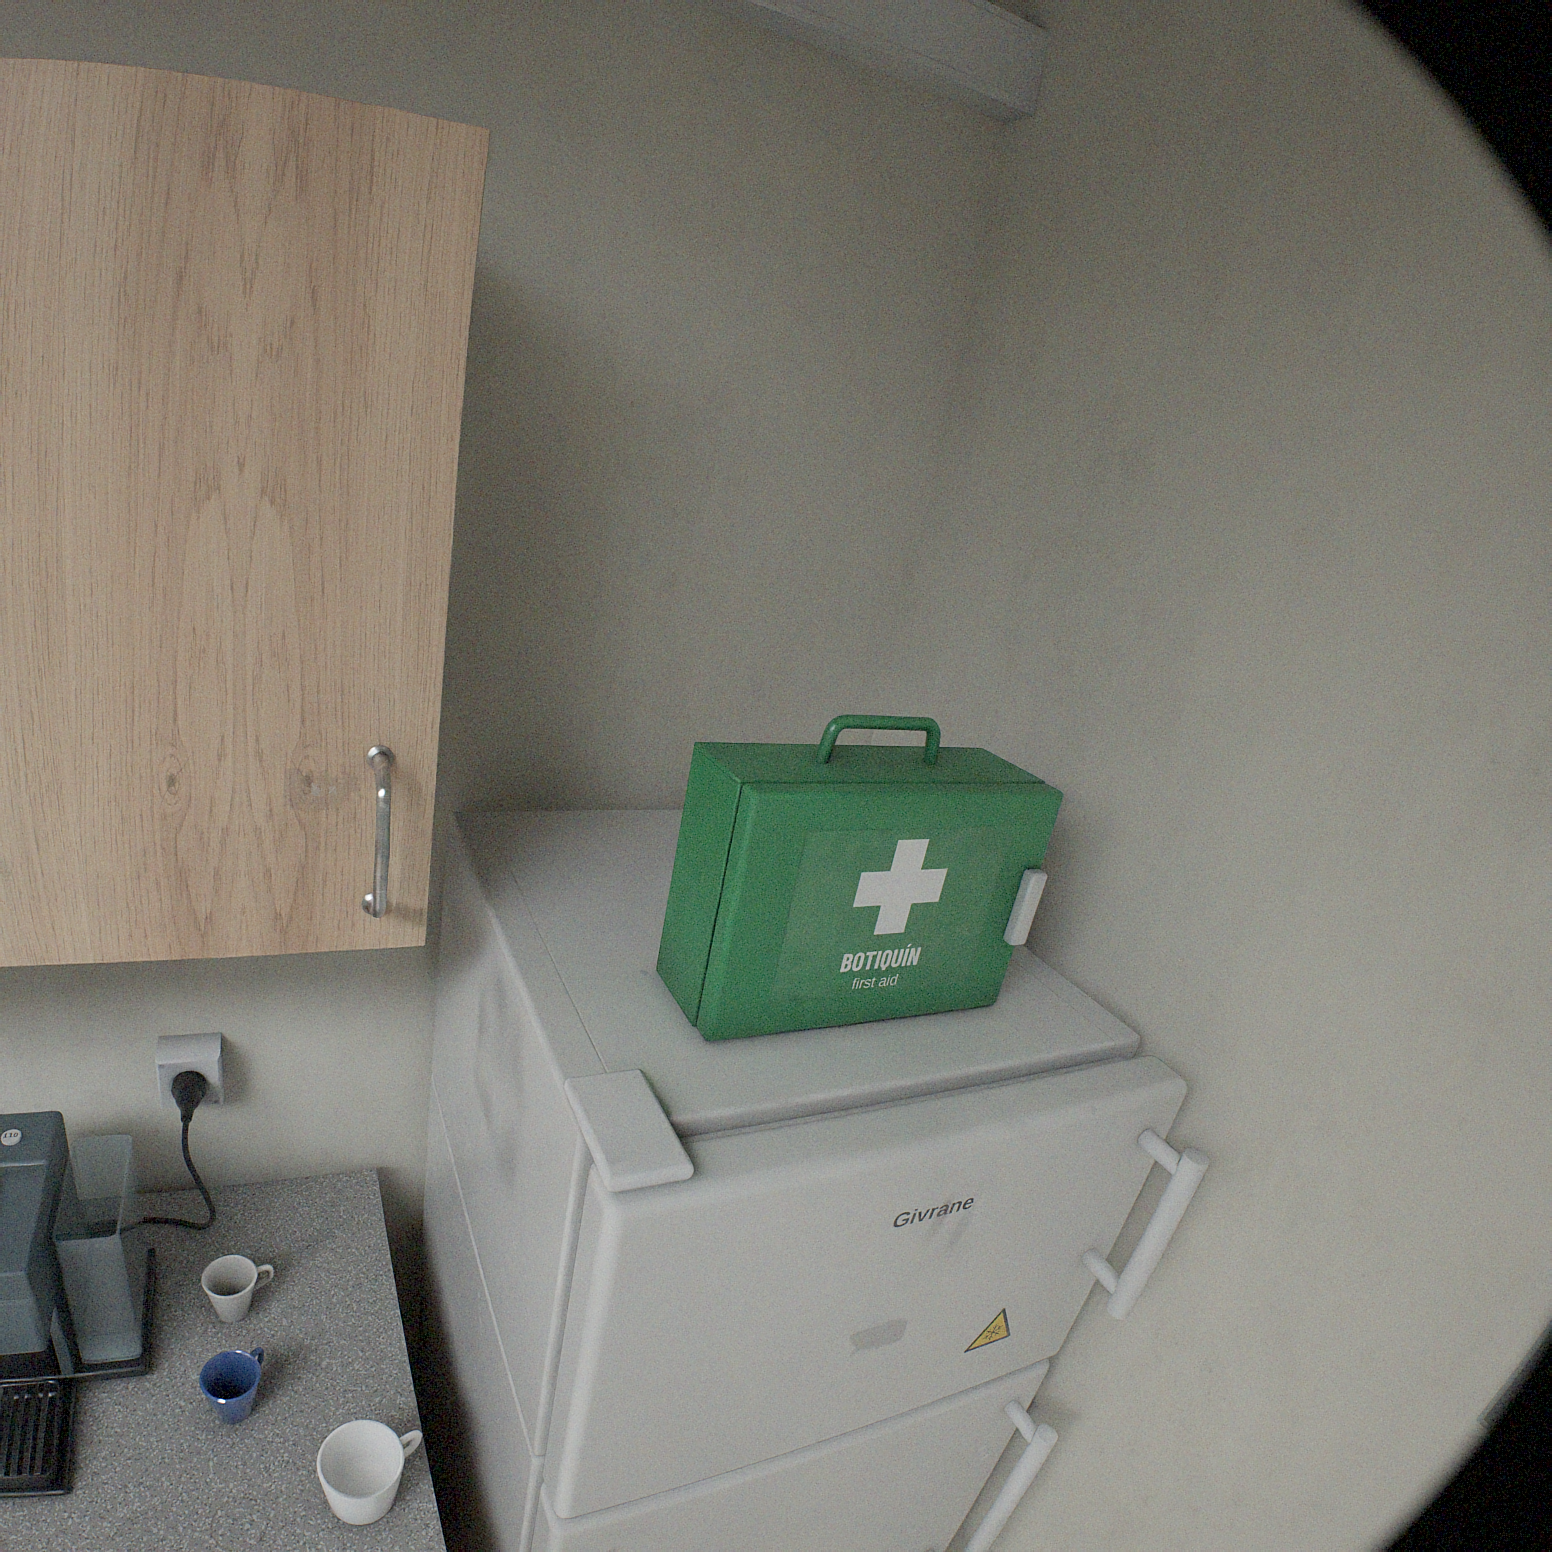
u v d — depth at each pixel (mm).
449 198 575
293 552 626
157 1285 1004
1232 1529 735
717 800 690
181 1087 1031
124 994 1037
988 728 1084
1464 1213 590
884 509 1163
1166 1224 728
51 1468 751
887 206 1011
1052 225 966
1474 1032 597
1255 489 764
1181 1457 801
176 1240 1068
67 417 542
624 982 779
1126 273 879
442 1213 1120
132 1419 849
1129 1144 758
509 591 1027
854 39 879
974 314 1091
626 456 1017
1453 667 616
